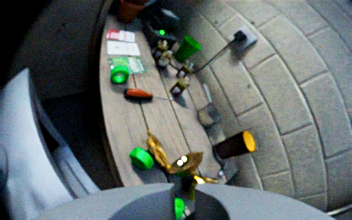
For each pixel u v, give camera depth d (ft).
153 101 1.014
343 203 0.627
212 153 1.313
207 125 1.324
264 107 1.175
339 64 0.478
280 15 0.663
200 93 1.549
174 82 1.282
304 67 0.764
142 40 1.142
